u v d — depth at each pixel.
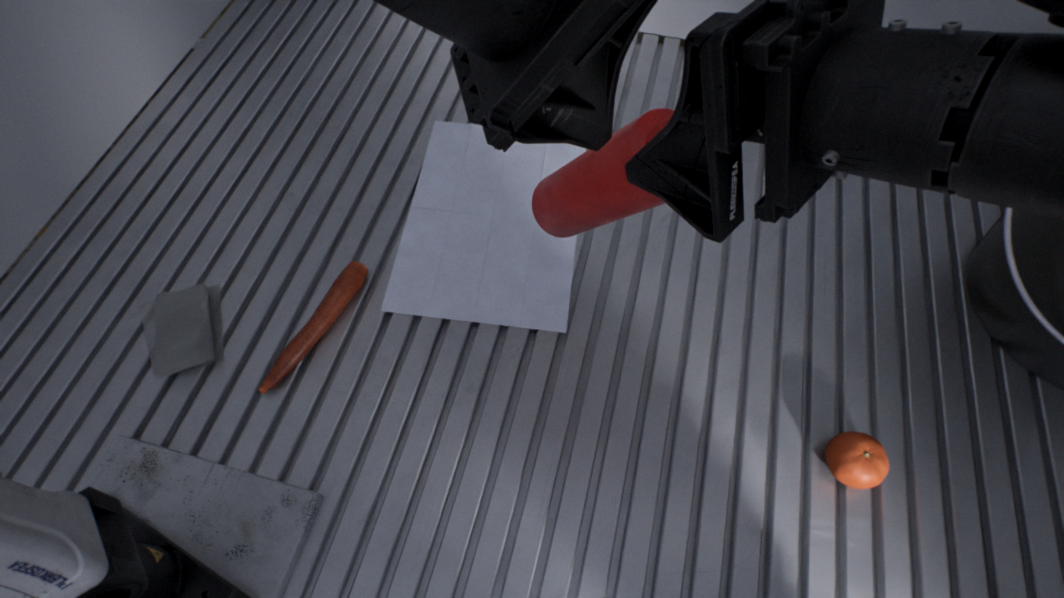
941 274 0.642
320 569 0.511
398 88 0.795
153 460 0.533
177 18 0.803
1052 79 0.170
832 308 0.622
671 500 0.526
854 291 0.632
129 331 0.614
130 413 0.570
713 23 0.210
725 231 0.267
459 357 0.598
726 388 0.578
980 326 0.610
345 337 0.613
